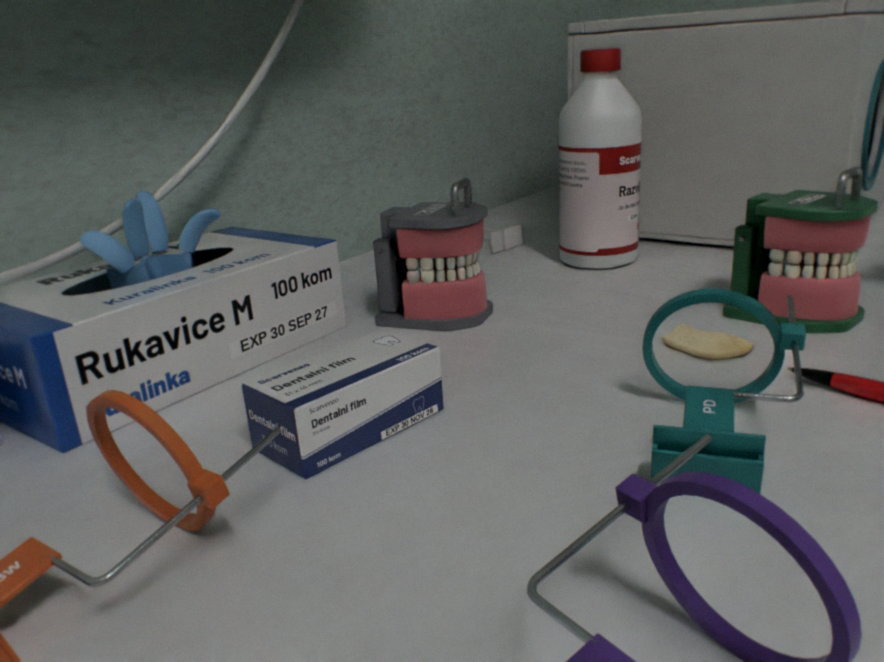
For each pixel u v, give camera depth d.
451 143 0.898
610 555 0.305
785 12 0.631
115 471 0.349
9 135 0.503
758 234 0.541
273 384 0.389
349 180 0.769
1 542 0.340
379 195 0.810
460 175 0.923
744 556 0.299
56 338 0.402
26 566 0.284
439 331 0.563
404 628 0.273
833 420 0.398
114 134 0.561
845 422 0.396
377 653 0.263
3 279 0.467
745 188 0.696
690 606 0.260
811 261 0.506
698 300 0.390
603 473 0.363
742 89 0.671
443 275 0.556
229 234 0.602
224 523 0.343
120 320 0.430
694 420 0.341
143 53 0.569
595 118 0.642
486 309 0.580
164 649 0.271
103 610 0.293
